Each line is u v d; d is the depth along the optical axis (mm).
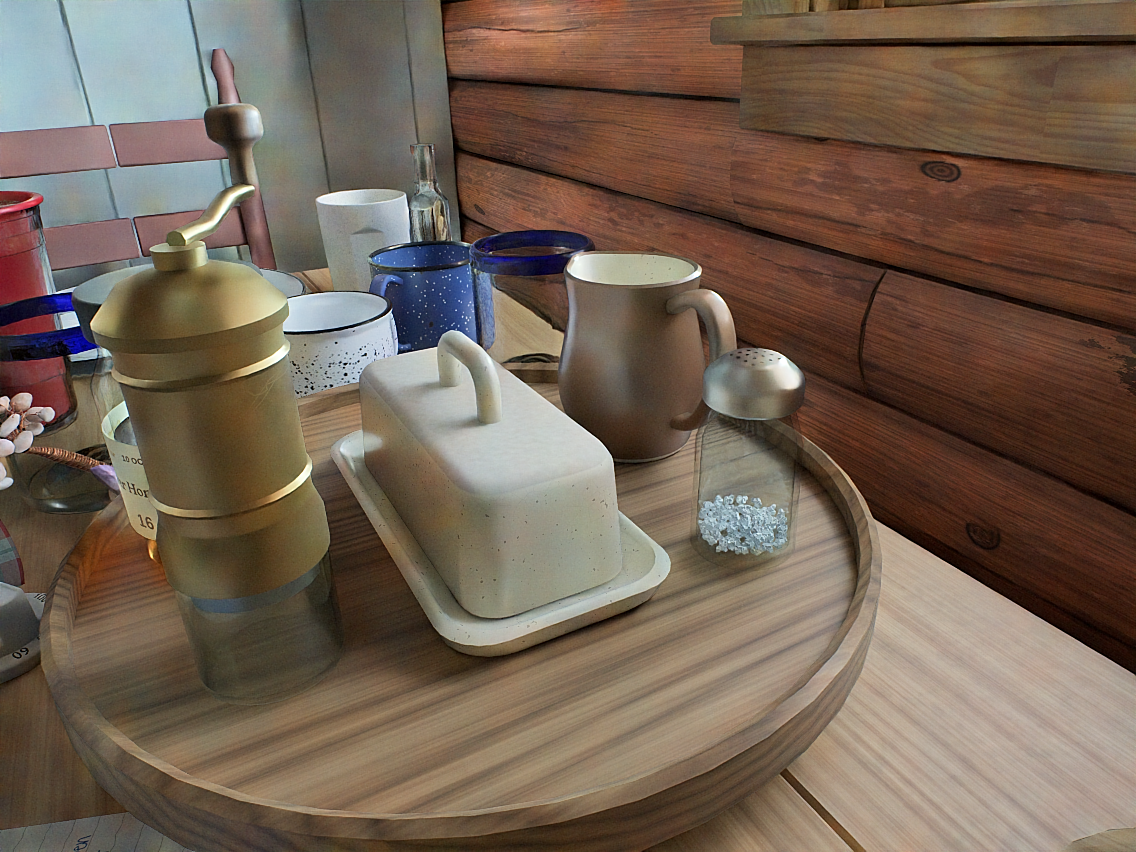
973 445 835
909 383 862
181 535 240
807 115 867
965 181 745
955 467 842
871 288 881
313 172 1716
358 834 213
